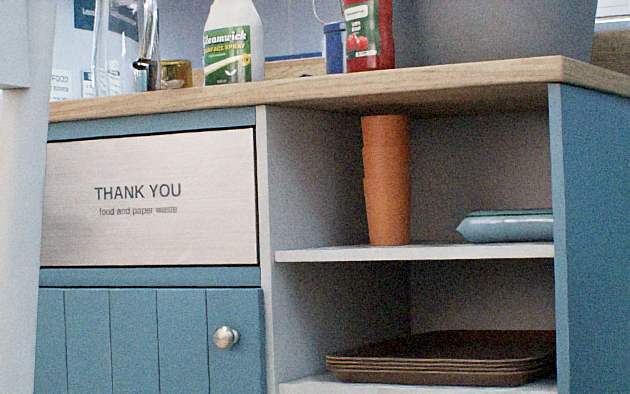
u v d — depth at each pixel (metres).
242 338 1.921
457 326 2.289
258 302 1.909
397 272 2.290
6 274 0.724
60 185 2.105
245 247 1.939
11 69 0.704
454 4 1.904
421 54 1.940
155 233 2.016
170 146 2.002
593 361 1.798
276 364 1.924
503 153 2.247
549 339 2.171
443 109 2.127
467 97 1.914
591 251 1.802
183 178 1.991
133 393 2.016
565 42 1.904
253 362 1.912
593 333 1.800
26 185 0.724
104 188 2.062
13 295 0.725
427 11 1.925
